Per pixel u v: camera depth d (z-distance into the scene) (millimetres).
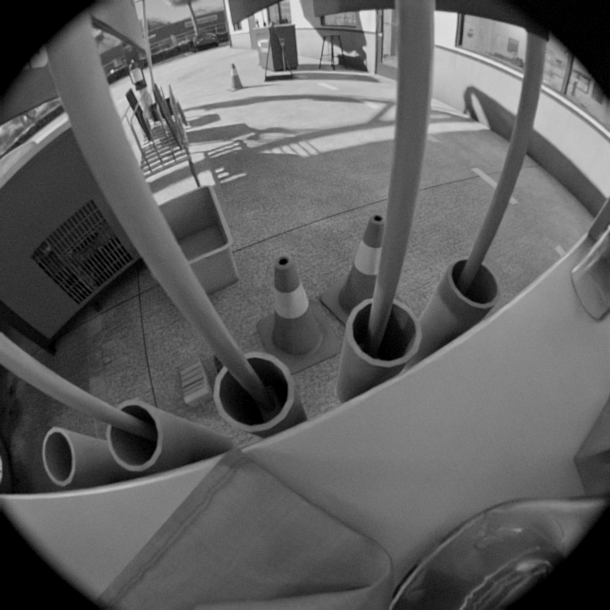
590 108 2714
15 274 717
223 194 1638
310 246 1344
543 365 94
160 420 125
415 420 91
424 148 67
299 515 67
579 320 103
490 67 1694
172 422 138
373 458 86
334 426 93
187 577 57
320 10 136
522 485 69
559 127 1398
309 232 1396
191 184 1753
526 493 66
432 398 95
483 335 106
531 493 65
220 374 137
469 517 67
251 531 67
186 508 76
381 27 2611
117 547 62
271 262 1306
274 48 3323
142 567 58
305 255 1315
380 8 94
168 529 70
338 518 75
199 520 72
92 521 67
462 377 98
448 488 76
